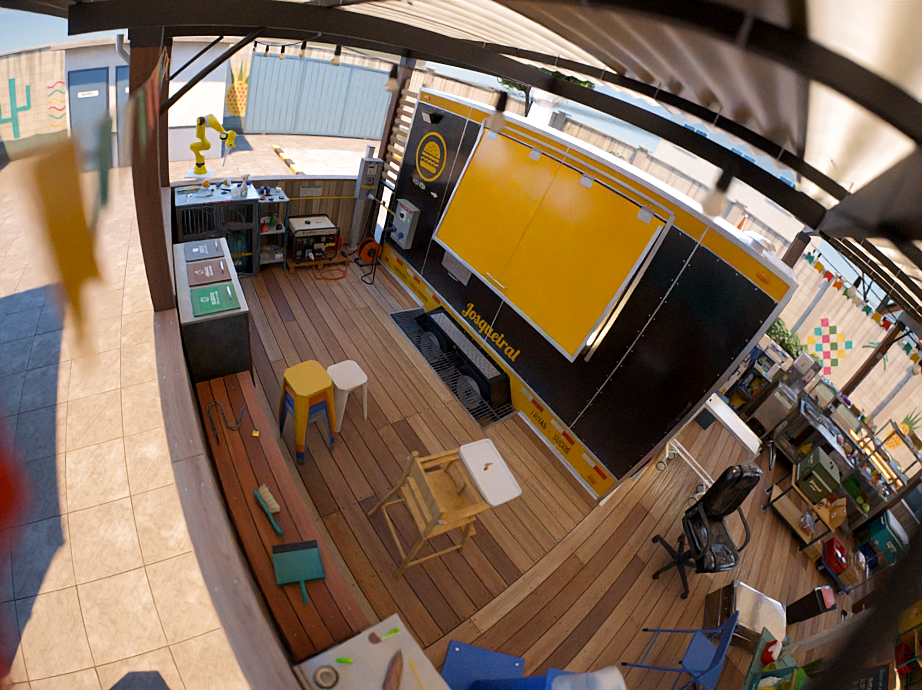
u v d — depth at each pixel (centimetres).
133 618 126.5
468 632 184.9
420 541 179.4
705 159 177.7
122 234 380.1
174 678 112.9
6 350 198.5
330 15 137.3
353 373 267.1
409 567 210.5
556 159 260.4
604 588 224.7
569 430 304.0
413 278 445.5
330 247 469.4
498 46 197.7
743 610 185.2
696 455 368.7
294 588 145.8
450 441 300.3
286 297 381.3
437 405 327.3
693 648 152.2
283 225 427.1
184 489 117.1
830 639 132.8
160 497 187.5
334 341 351.8
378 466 263.3
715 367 198.9
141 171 130.6
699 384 209.4
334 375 260.1
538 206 277.1
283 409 231.3
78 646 97.4
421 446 288.4
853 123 40.4
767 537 288.8
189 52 486.2
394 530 228.0
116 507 168.5
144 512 175.4
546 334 280.5
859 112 34.6
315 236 418.2
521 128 277.4
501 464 204.3
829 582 243.2
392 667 98.0
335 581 155.0
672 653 185.2
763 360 436.4
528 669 171.1
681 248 203.3
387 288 449.3
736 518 303.8
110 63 399.0
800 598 226.0
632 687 164.2
